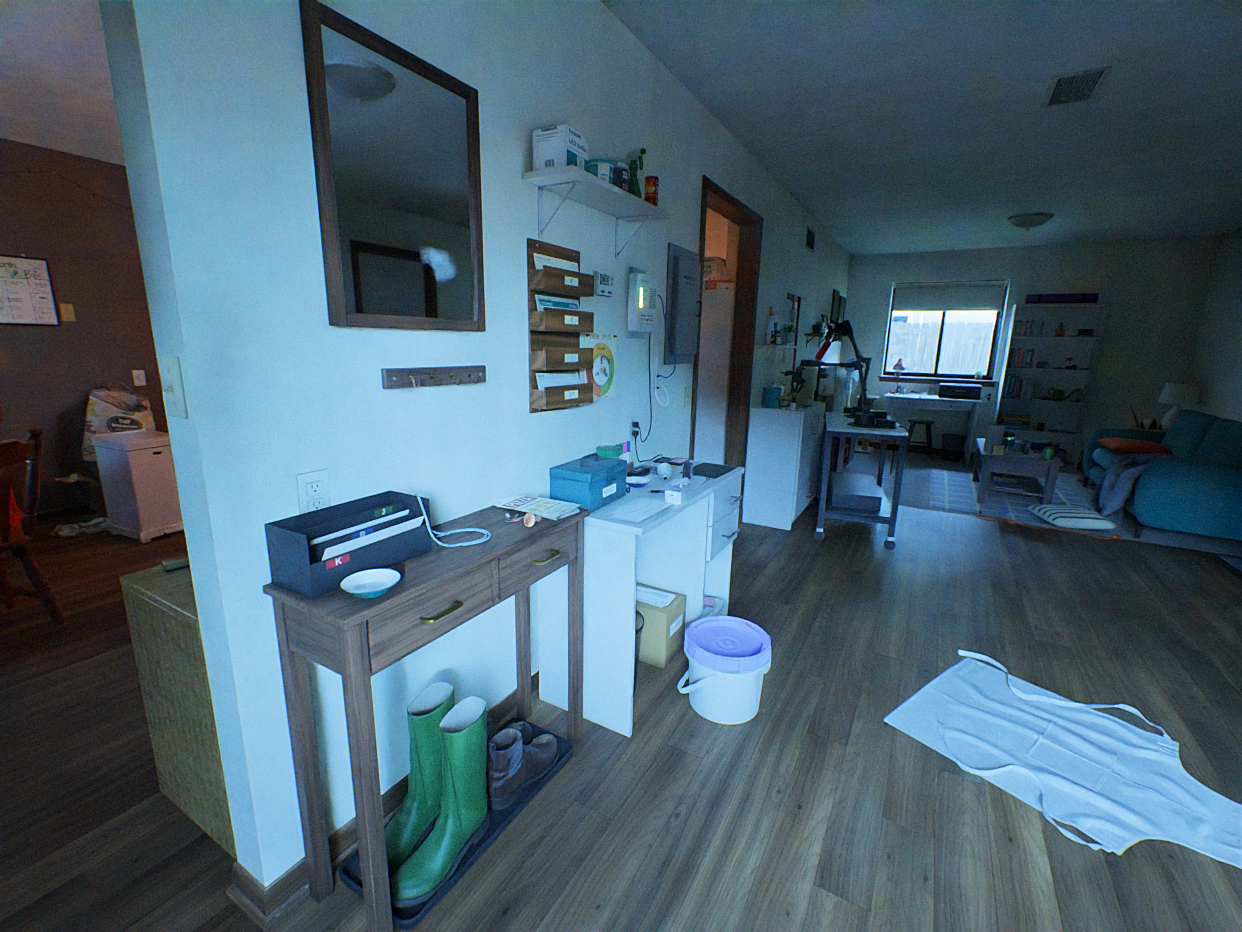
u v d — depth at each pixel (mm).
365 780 1073
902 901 1307
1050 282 5982
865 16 1914
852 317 7028
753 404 4037
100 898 1271
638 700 2018
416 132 1298
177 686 1289
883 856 1421
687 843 1445
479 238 1498
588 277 1883
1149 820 1544
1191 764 1765
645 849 1426
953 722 1936
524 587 1452
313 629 1065
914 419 6679
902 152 3236
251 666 1135
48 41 2206
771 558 3390
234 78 979
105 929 1206
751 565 3275
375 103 1201
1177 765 1753
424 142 1321
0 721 1835
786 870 1377
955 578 3157
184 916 1236
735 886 1334
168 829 1451
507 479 1758
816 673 2209
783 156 3351
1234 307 4845
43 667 2133
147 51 873
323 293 1167
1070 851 1448
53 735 1777
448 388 1498
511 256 1645
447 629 1215
